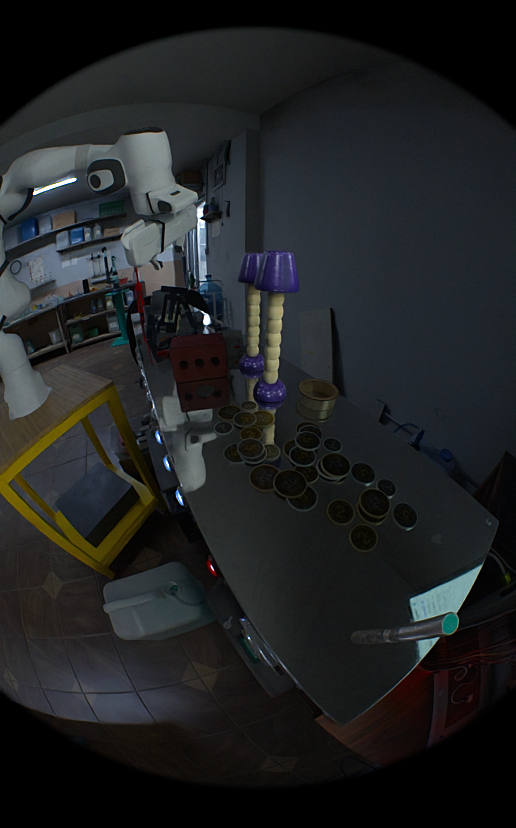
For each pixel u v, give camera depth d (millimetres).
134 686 330
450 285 651
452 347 746
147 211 292
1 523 730
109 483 883
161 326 462
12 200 162
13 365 402
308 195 1047
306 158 884
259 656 113
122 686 310
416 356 925
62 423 481
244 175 1255
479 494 654
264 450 206
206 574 813
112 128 536
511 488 405
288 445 213
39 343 2881
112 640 484
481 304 560
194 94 484
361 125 476
